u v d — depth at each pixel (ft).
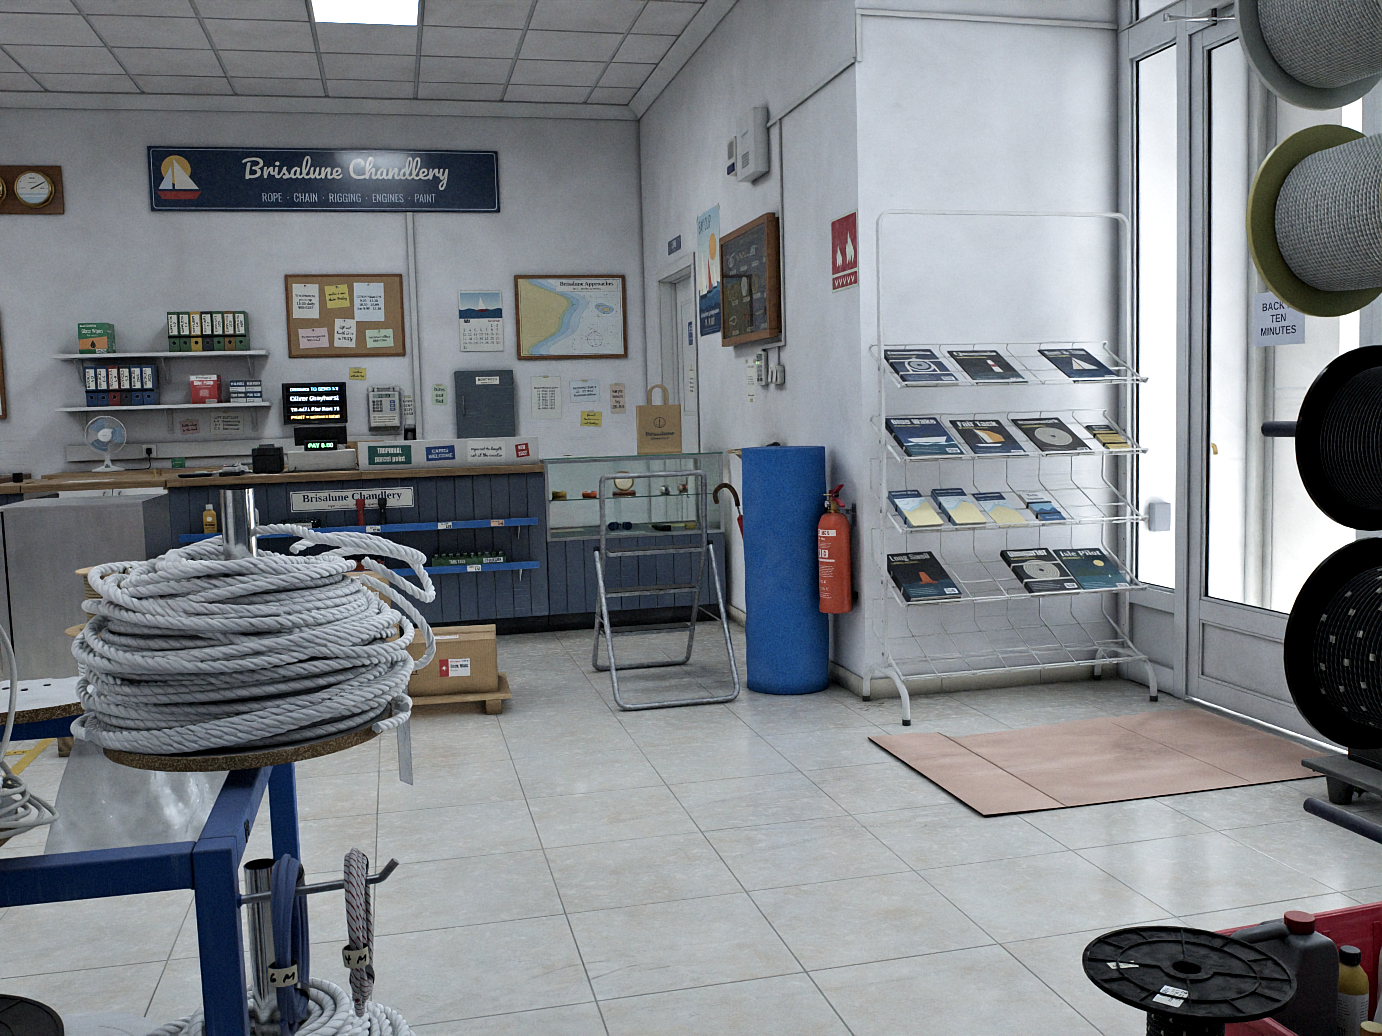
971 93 15.755
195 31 21.661
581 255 28.321
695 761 13.489
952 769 12.809
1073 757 13.129
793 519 16.243
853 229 15.709
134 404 25.621
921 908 9.376
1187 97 14.817
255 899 4.182
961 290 15.947
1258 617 14.116
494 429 27.845
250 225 26.584
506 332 28.067
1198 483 15.073
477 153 27.517
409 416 27.707
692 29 22.296
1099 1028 7.485
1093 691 16.132
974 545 15.993
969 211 15.044
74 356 25.224
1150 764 12.785
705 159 22.728
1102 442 15.460
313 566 5.084
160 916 9.598
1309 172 4.644
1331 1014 6.240
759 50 19.196
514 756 13.884
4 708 5.632
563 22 21.895
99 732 4.922
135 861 4.032
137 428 26.387
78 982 8.472
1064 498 16.547
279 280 26.820
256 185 26.480
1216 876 9.793
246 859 10.820
